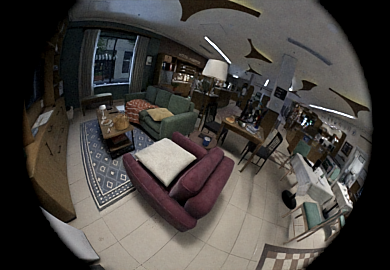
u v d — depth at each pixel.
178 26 2.165
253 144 1.759
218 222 0.837
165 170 0.724
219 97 4.679
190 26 2.097
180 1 0.894
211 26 1.885
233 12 1.058
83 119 1.546
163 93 2.099
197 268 0.321
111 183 0.853
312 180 0.645
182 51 4.170
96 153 1.079
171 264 0.327
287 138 4.041
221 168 0.685
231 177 1.514
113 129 1.099
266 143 3.093
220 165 0.716
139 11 1.142
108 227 0.417
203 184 0.516
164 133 1.433
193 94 4.089
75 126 1.244
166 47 3.389
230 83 10.185
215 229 0.755
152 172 0.728
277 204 1.064
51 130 0.337
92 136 1.299
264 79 6.005
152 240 0.513
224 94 5.098
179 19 1.723
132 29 1.877
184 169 0.928
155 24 2.010
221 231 0.735
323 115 3.458
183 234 0.657
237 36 2.039
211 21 1.630
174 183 0.775
